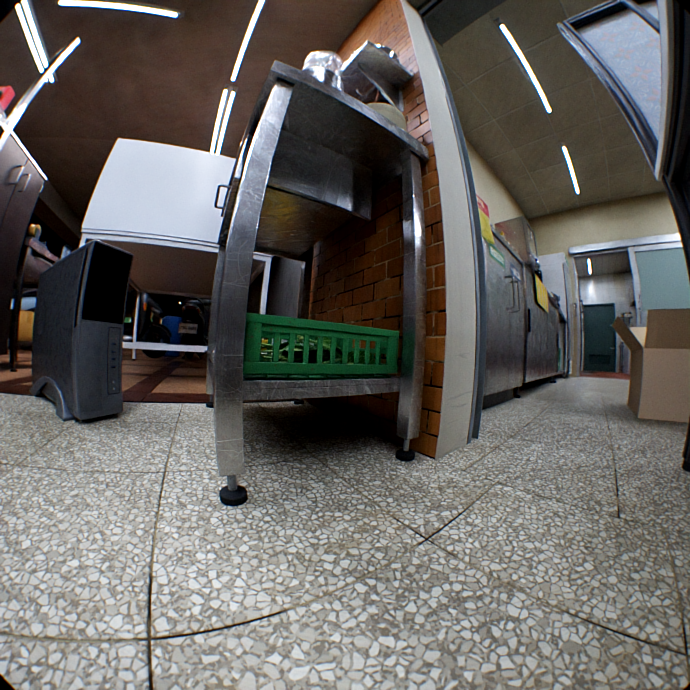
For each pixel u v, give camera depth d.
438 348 0.506
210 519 0.239
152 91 1.232
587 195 2.340
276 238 0.782
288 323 0.373
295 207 0.588
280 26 0.924
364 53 0.457
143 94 1.218
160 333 2.738
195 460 0.389
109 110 1.197
